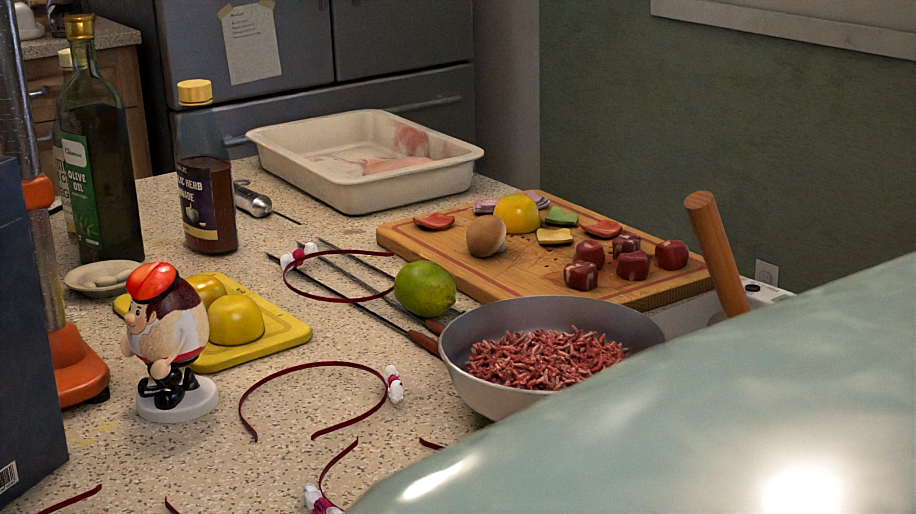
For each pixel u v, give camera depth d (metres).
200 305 1.015
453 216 1.406
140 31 2.946
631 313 1.044
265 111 3.016
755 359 0.275
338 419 1.017
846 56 2.494
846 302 0.307
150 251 1.420
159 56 2.884
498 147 3.636
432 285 1.182
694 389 0.265
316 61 3.060
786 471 0.232
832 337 0.285
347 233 1.459
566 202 1.484
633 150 3.123
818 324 0.293
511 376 0.965
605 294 1.205
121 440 0.994
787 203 2.724
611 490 0.232
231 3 2.880
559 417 0.262
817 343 0.282
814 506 0.222
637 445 0.246
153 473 0.942
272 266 1.362
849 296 0.312
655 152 3.054
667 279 1.236
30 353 0.907
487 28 3.540
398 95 3.235
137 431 1.007
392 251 1.386
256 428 1.006
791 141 2.671
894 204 2.480
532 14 3.345
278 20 2.965
